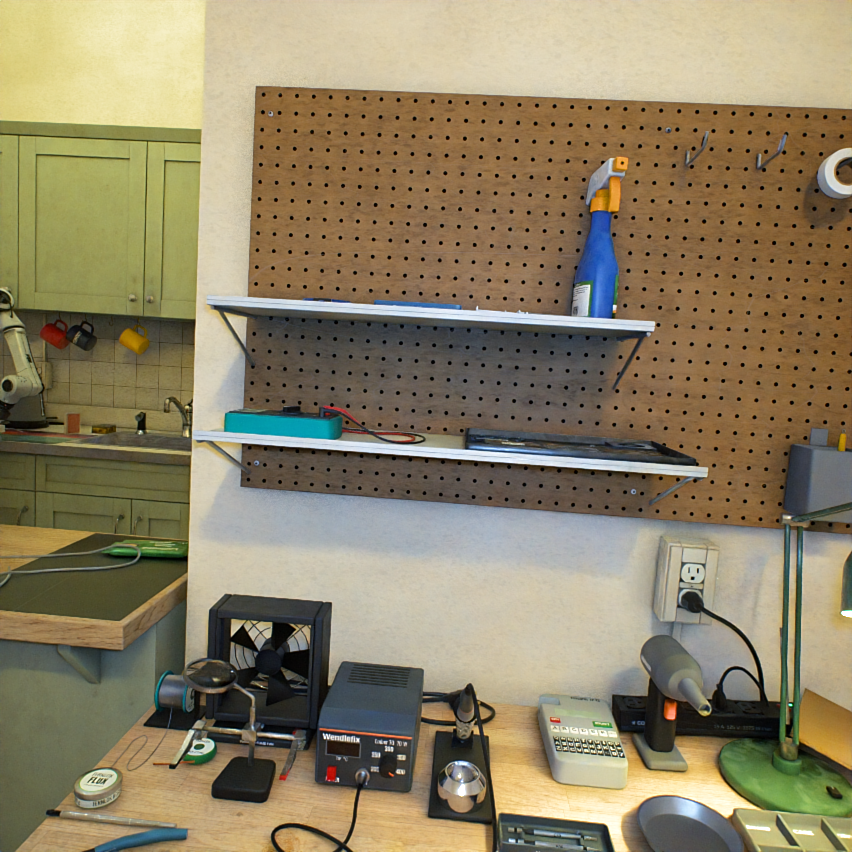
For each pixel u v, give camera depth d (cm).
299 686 101.6
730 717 93.0
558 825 73.1
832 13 91.5
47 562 112.9
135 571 111.3
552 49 94.5
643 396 95.8
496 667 103.3
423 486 99.3
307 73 97.1
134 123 288.8
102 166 260.1
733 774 83.3
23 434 258.6
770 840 73.7
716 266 93.5
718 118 91.7
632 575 100.5
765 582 99.2
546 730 88.4
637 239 93.9
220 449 87.7
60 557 116.0
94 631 90.2
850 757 84.7
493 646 103.0
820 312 93.1
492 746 88.9
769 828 75.7
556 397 96.7
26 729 103.3
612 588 100.9
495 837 60.6
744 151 91.9
